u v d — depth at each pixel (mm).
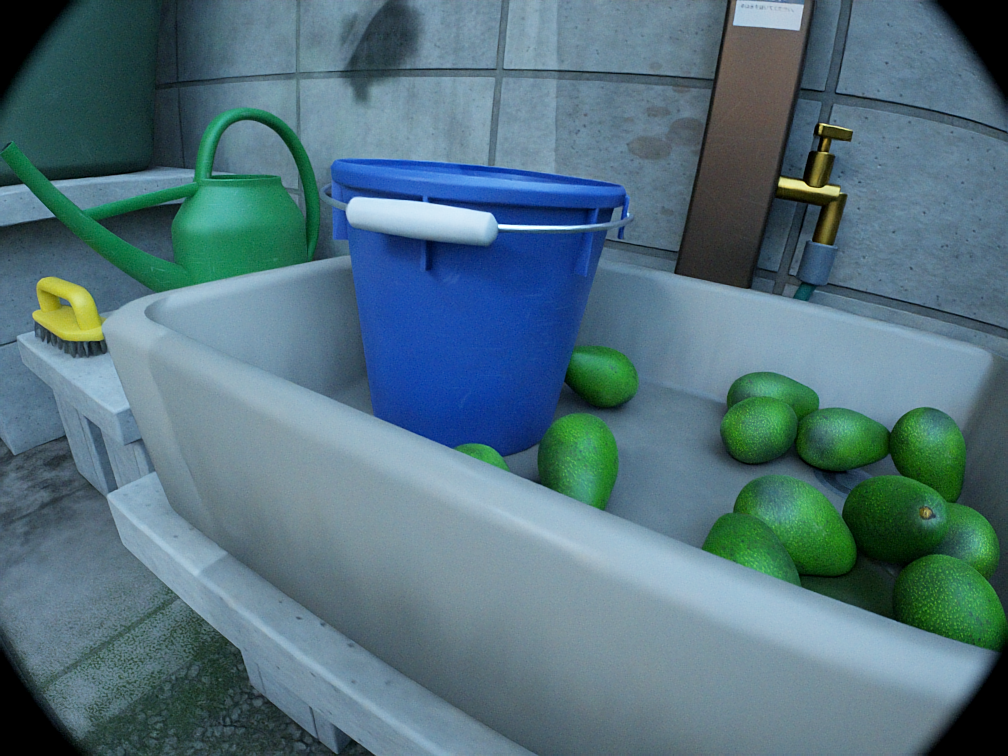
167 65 967
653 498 364
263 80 848
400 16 676
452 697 230
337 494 203
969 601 210
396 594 213
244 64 855
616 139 596
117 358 275
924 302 490
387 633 234
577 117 610
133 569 564
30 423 729
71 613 489
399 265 314
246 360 374
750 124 450
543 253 309
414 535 186
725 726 146
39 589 506
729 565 143
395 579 207
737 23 424
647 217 609
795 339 480
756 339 498
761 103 439
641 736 169
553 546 154
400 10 674
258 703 444
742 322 500
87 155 696
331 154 822
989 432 376
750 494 295
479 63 647
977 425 402
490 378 347
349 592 236
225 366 230
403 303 326
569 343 381
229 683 456
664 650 145
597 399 464
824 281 487
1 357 666
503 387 355
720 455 427
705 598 136
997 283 446
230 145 940
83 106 659
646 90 561
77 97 645
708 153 477
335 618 259
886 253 495
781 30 409
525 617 173
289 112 838
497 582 172
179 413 255
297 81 811
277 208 694
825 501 285
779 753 139
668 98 552
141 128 791
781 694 130
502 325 327
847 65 455
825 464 400
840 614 127
